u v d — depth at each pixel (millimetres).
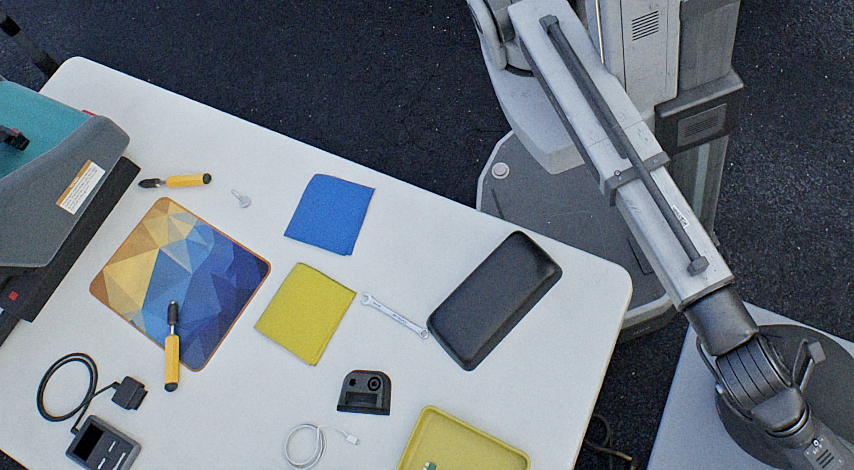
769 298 2050
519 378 1367
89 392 1484
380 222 1587
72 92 1946
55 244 1548
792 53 2459
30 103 1710
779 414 949
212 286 1571
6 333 1571
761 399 942
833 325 1985
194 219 1668
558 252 1485
